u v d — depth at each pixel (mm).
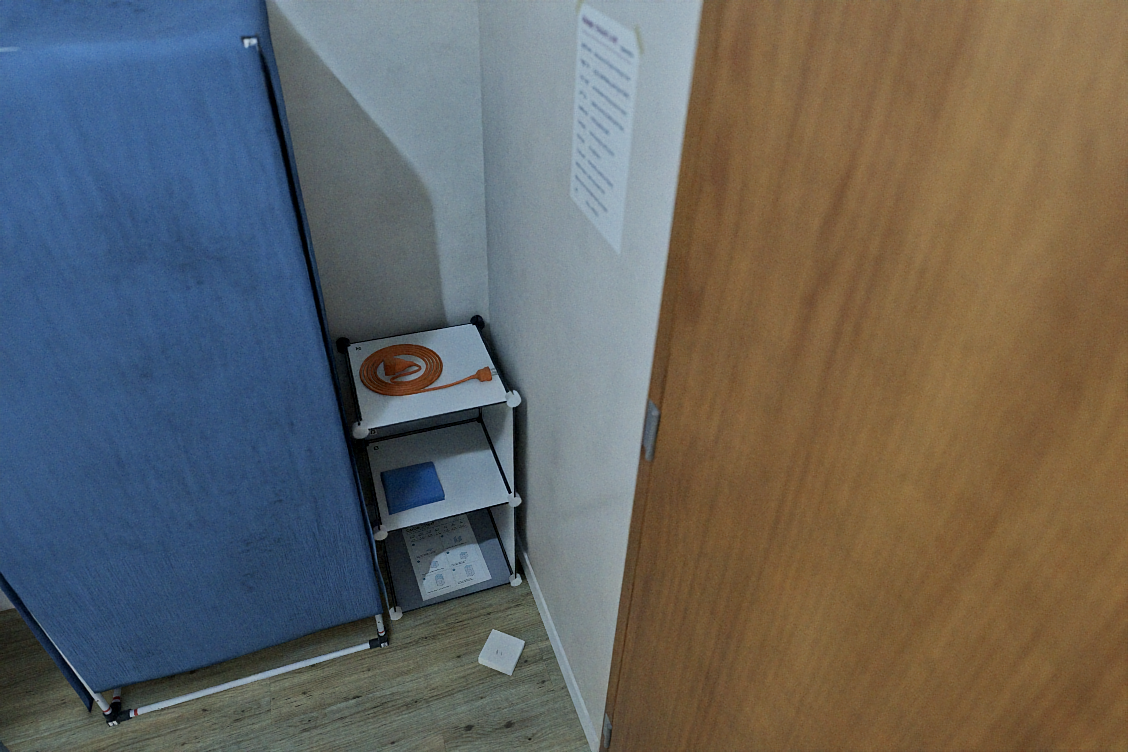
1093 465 421
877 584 627
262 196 1141
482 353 1838
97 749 1735
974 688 542
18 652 1926
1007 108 430
